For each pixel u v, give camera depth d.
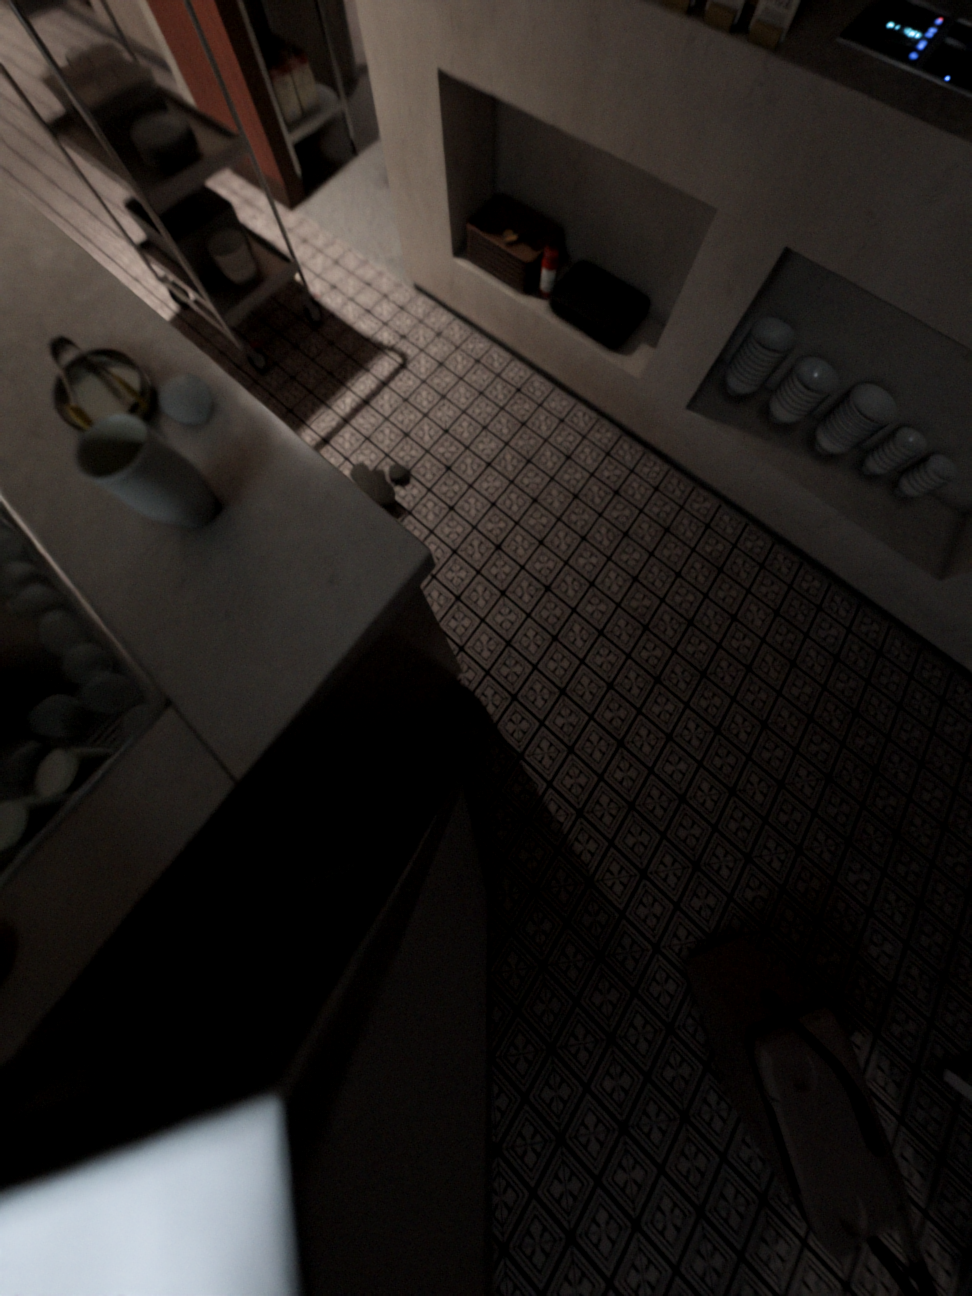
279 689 0.322
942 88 0.621
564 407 1.546
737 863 1.081
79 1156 0.136
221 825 0.320
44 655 0.438
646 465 1.467
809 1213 0.650
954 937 1.028
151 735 0.310
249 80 1.507
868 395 1.081
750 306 1.010
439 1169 0.257
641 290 1.333
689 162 0.816
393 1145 0.206
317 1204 0.140
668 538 1.377
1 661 0.436
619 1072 0.946
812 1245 0.853
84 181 1.266
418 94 1.095
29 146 2.082
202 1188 0.134
